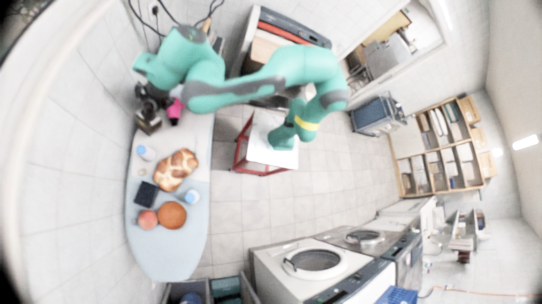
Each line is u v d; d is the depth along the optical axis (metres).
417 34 3.049
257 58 0.994
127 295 0.346
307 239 1.566
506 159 1.363
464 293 0.582
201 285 1.011
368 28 1.201
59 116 0.171
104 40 0.266
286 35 1.164
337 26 1.220
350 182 2.412
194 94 0.280
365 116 2.569
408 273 0.817
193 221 0.569
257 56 1.000
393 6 0.928
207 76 0.298
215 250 1.241
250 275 1.298
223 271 1.199
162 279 0.420
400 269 0.772
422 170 2.800
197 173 0.640
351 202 2.293
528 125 0.633
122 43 0.359
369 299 0.569
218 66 0.337
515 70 0.603
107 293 0.240
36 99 0.101
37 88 0.102
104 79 0.320
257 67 1.417
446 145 2.430
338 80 0.420
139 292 0.448
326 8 1.048
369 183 2.683
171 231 0.511
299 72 0.350
